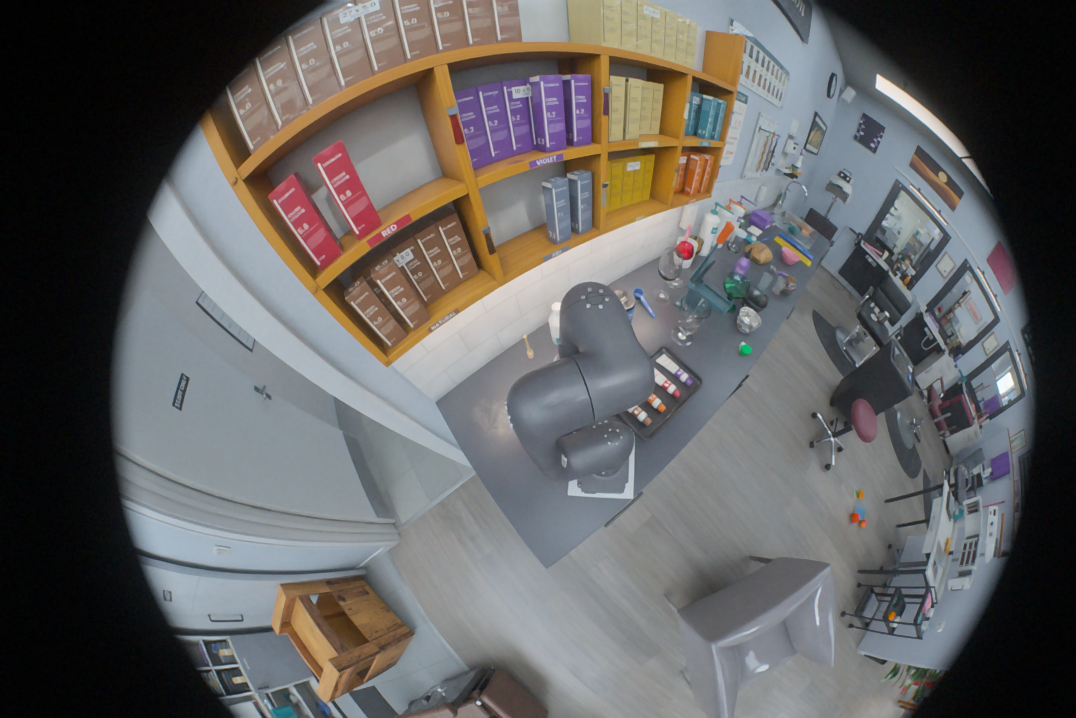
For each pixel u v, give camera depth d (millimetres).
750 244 1064
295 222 157
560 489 684
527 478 699
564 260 740
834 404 1610
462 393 818
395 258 354
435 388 764
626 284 992
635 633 1140
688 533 1390
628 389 266
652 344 865
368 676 618
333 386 467
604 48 167
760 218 1194
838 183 1251
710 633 646
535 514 658
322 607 832
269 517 517
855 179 1204
